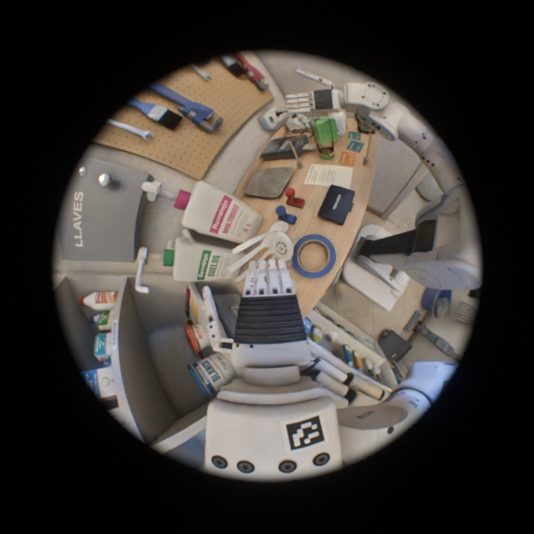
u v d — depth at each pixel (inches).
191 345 8.97
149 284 9.90
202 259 9.48
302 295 10.30
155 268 10.65
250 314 3.97
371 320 25.72
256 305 4.40
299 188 10.60
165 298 13.11
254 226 12.74
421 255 3.06
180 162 6.08
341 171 7.41
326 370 9.90
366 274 19.73
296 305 4.21
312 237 9.01
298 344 2.96
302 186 10.36
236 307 19.16
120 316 3.21
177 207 5.80
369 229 19.01
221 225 9.24
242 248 10.74
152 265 10.07
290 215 10.58
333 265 7.92
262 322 3.72
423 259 2.77
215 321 4.16
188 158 6.41
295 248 9.95
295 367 2.25
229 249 12.07
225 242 14.26
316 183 9.33
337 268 8.47
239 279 10.38
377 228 17.55
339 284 35.20
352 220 7.54
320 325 25.07
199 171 8.58
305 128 8.65
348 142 5.69
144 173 3.15
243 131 7.98
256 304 4.44
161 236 9.77
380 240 12.51
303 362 2.47
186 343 15.07
